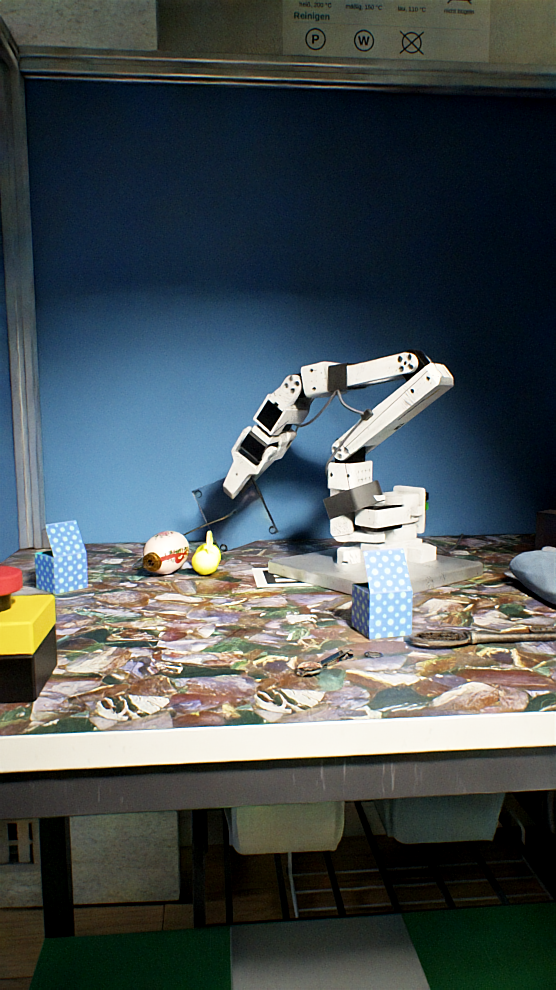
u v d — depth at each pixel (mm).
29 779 433
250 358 992
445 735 443
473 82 942
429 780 456
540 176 996
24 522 964
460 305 1009
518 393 1033
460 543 992
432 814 1272
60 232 948
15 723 433
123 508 1003
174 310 975
